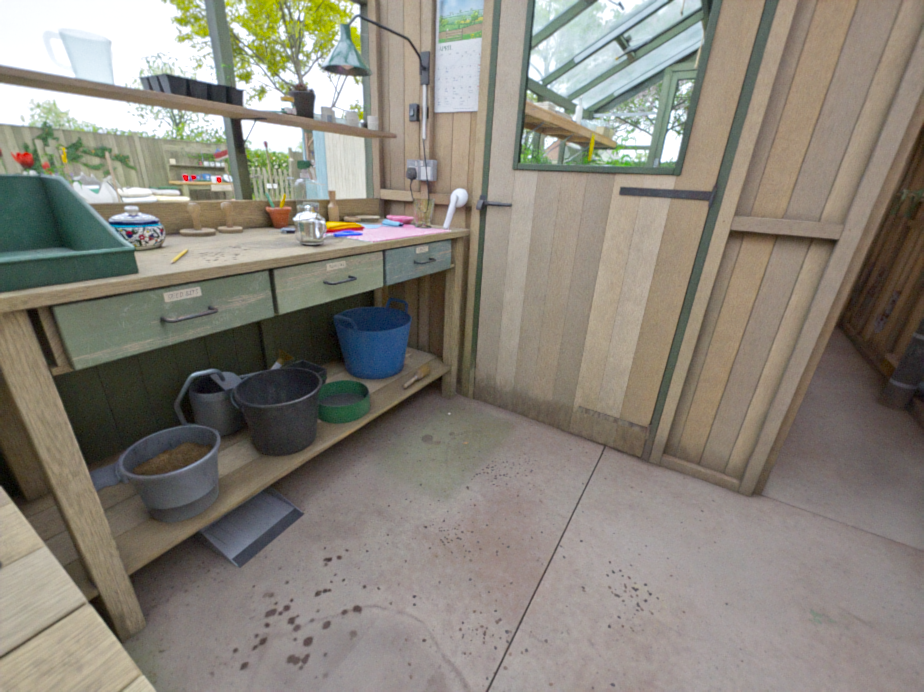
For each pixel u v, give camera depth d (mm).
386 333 1788
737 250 1375
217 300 959
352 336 1784
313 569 1195
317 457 1663
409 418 1963
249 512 1375
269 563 1207
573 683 955
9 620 428
